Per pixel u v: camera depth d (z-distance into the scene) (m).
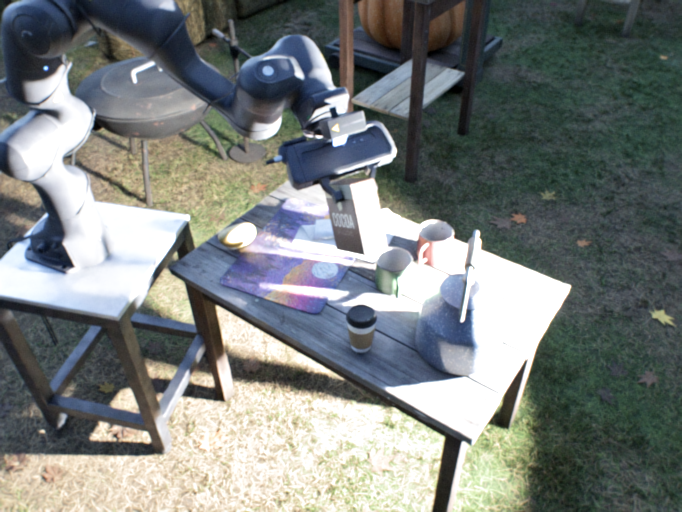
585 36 4.062
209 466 1.751
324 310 1.447
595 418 1.851
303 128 1.107
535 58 3.809
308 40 1.128
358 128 1.023
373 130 1.114
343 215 1.105
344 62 2.666
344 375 1.418
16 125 1.283
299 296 1.479
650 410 1.875
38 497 1.692
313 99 1.040
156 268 1.550
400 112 2.673
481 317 1.232
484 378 1.290
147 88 2.525
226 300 1.479
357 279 1.525
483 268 1.548
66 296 1.446
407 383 1.283
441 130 3.146
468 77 2.934
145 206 2.701
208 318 1.676
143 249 1.572
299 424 1.849
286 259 1.582
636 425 1.833
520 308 1.441
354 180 1.095
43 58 1.178
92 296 1.445
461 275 1.277
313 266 1.560
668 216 2.594
